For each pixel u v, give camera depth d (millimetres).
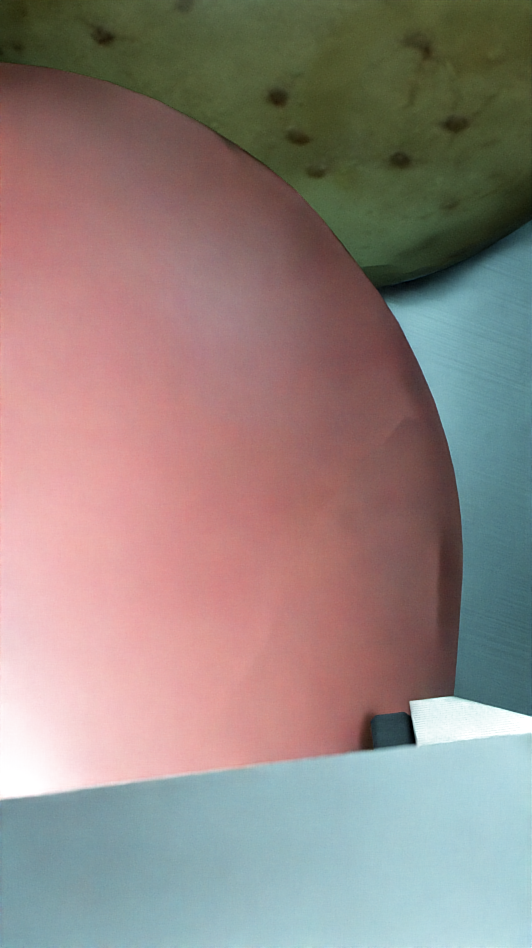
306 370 115
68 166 106
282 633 91
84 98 126
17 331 83
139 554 80
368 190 175
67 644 70
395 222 180
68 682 69
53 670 68
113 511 80
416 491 130
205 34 162
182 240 110
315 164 172
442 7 163
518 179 180
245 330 108
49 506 75
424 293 236
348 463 114
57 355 84
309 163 172
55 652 69
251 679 85
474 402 241
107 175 109
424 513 131
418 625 120
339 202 176
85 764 67
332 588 101
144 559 80
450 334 238
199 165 127
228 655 83
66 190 102
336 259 140
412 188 176
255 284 116
